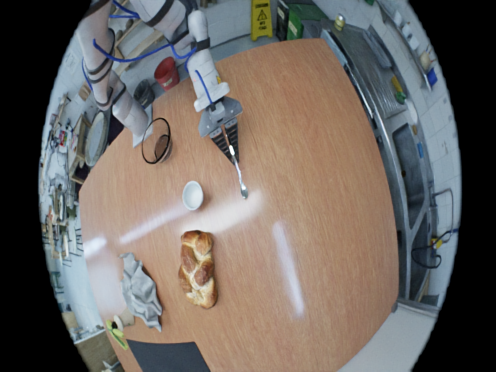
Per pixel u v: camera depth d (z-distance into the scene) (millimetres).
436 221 422
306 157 568
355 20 828
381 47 683
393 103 638
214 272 520
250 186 557
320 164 564
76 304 1106
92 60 109
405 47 389
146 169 573
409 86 538
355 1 659
